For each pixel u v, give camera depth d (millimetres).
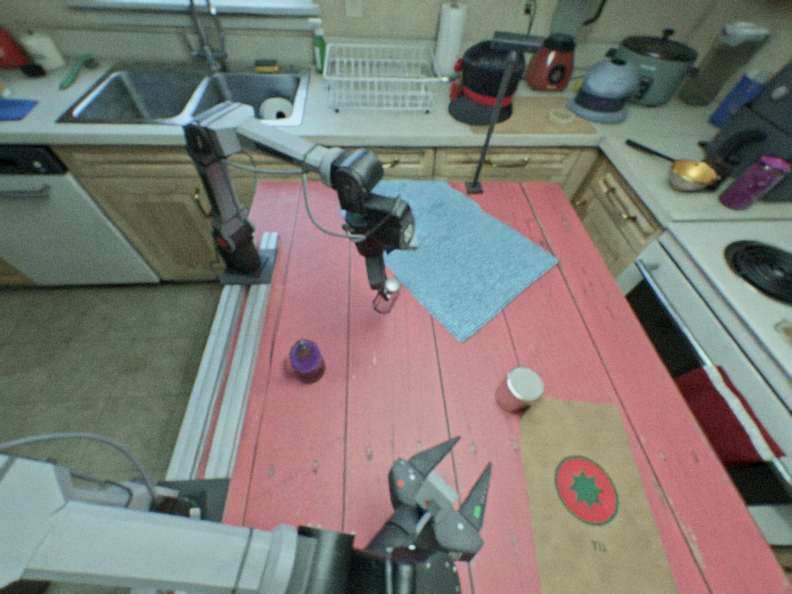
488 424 713
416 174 1333
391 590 264
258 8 1305
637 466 676
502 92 929
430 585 279
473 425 711
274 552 271
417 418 715
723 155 1009
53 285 1839
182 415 1459
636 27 1487
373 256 573
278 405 720
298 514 606
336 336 825
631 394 766
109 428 1418
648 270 978
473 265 977
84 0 1259
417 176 1345
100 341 1652
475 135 1191
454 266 971
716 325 841
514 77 1123
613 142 1197
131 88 1422
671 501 642
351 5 1357
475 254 998
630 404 752
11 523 216
